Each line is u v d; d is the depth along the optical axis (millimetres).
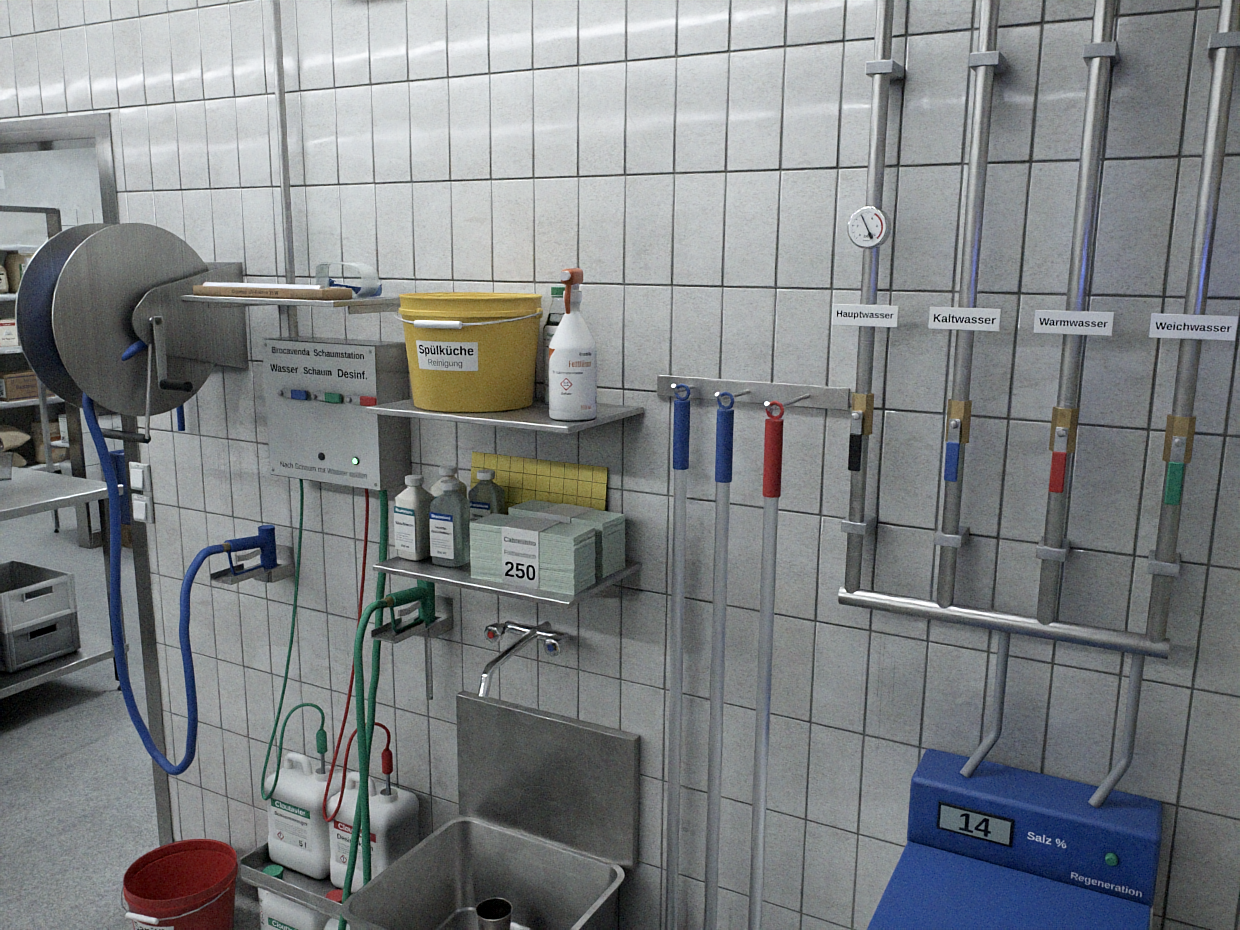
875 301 1699
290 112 2313
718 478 1820
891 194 1720
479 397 1905
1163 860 1697
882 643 1864
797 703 1966
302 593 2566
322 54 2242
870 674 1885
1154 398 1585
